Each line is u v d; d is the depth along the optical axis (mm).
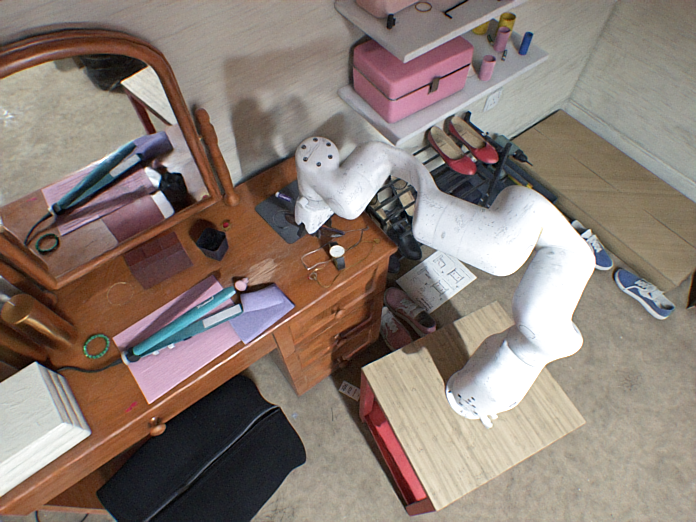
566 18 1862
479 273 2041
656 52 2000
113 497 1184
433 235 672
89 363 1074
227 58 1051
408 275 2041
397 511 1572
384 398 1173
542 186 2194
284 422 1240
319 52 1203
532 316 642
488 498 1587
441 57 1191
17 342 983
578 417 1141
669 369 1806
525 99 2165
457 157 1747
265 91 1186
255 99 1185
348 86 1346
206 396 1277
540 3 1670
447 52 1201
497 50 1414
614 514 1555
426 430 1132
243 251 1225
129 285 1178
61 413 909
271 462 1188
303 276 1183
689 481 1602
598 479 1611
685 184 2188
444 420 1143
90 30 838
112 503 1184
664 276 1919
